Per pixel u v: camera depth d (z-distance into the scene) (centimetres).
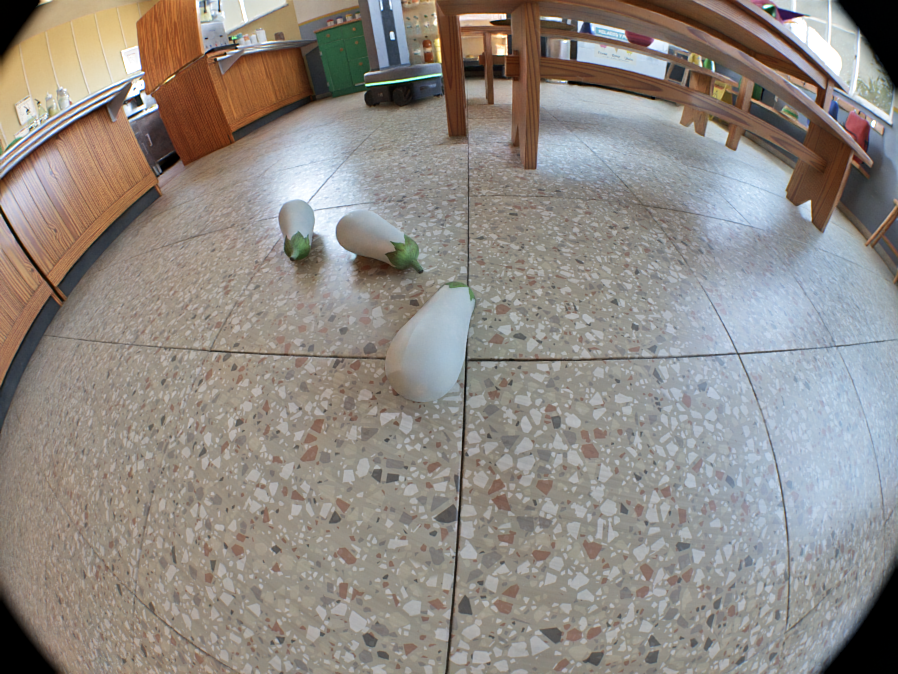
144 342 41.9
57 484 20.3
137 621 11.2
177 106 151.2
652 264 40.9
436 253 46.3
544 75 54.7
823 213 45.5
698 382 27.4
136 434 29.1
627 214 50.7
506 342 34.4
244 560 20.1
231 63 140.0
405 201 59.2
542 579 18.6
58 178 52.3
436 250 46.8
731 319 32.2
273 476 26.2
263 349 37.4
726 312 33.2
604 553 18.9
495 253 45.0
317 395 32.2
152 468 25.9
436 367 25.9
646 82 49.0
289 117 219.0
